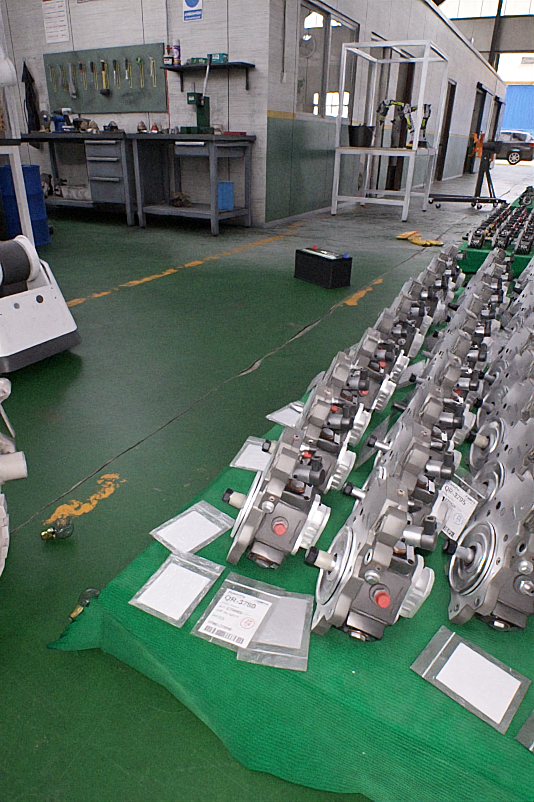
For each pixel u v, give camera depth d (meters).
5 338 1.761
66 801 0.677
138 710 0.795
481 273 1.868
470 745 0.611
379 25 6.475
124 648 0.841
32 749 0.736
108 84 5.264
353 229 5.135
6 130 2.386
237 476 1.102
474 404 1.212
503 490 0.784
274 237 4.619
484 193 9.430
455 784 0.604
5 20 5.583
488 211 6.864
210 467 1.394
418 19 7.820
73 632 0.859
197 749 0.745
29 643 0.896
